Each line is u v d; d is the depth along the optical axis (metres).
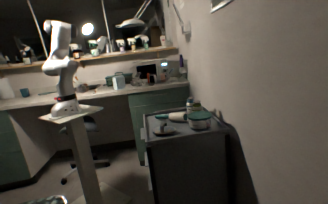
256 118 0.727
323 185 0.486
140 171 2.135
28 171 2.087
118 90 1.944
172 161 0.952
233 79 0.883
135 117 1.963
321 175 0.483
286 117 0.559
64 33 1.395
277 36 0.551
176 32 2.344
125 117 2.582
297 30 0.482
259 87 0.676
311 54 0.452
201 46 1.336
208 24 1.127
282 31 0.529
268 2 0.574
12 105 1.879
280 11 0.530
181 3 1.808
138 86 2.002
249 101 0.762
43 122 2.438
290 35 0.504
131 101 1.956
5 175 2.078
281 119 0.582
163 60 2.120
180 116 1.084
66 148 2.645
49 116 1.431
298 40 0.481
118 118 2.580
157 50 2.249
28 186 2.162
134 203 1.699
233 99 0.914
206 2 1.111
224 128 0.938
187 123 1.101
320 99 0.445
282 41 0.533
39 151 2.289
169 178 0.974
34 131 2.247
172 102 1.984
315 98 0.456
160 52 2.393
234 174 1.044
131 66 2.415
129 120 2.596
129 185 1.936
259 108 0.696
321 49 0.430
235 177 1.035
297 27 0.481
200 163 0.972
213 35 1.068
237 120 0.902
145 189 1.851
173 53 2.405
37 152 2.252
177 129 1.038
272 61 0.586
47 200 0.671
